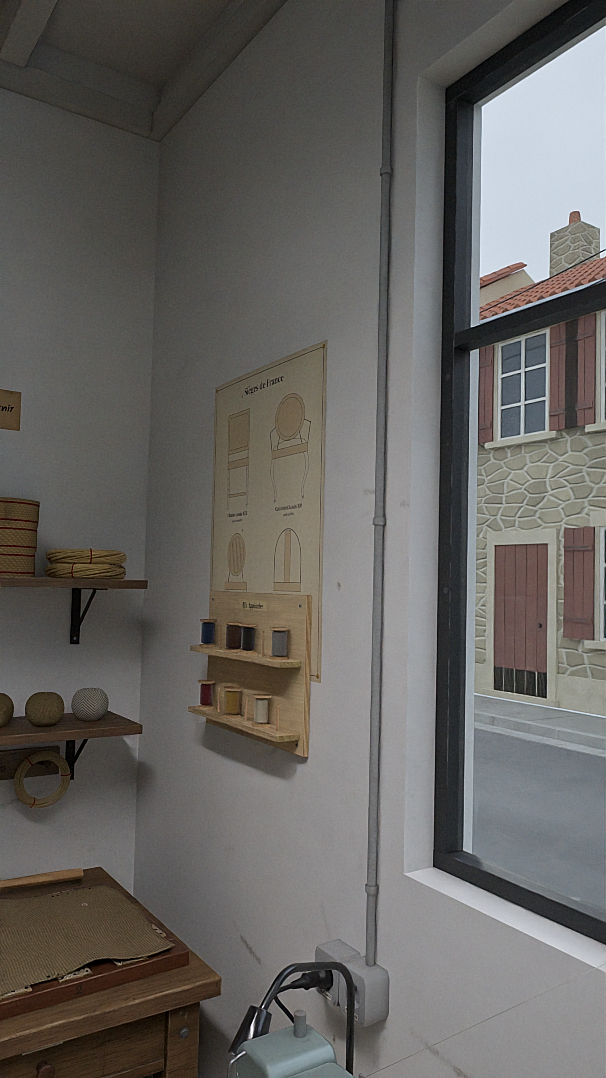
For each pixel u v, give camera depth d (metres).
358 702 1.373
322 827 1.442
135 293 2.211
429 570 1.304
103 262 2.163
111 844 2.125
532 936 1.042
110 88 2.189
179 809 1.940
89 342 2.135
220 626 1.717
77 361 2.115
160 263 2.215
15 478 2.018
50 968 1.464
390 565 1.320
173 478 2.068
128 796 2.155
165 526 2.096
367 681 1.355
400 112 1.358
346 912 1.371
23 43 1.932
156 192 2.255
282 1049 0.974
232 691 1.652
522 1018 1.048
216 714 1.679
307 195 1.593
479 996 1.112
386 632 1.320
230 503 1.796
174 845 1.953
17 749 1.989
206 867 1.808
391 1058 1.257
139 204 2.226
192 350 2.011
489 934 1.102
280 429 1.628
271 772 1.597
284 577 1.590
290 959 1.507
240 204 1.832
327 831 1.429
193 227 2.043
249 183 1.801
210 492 1.886
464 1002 1.135
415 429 1.297
